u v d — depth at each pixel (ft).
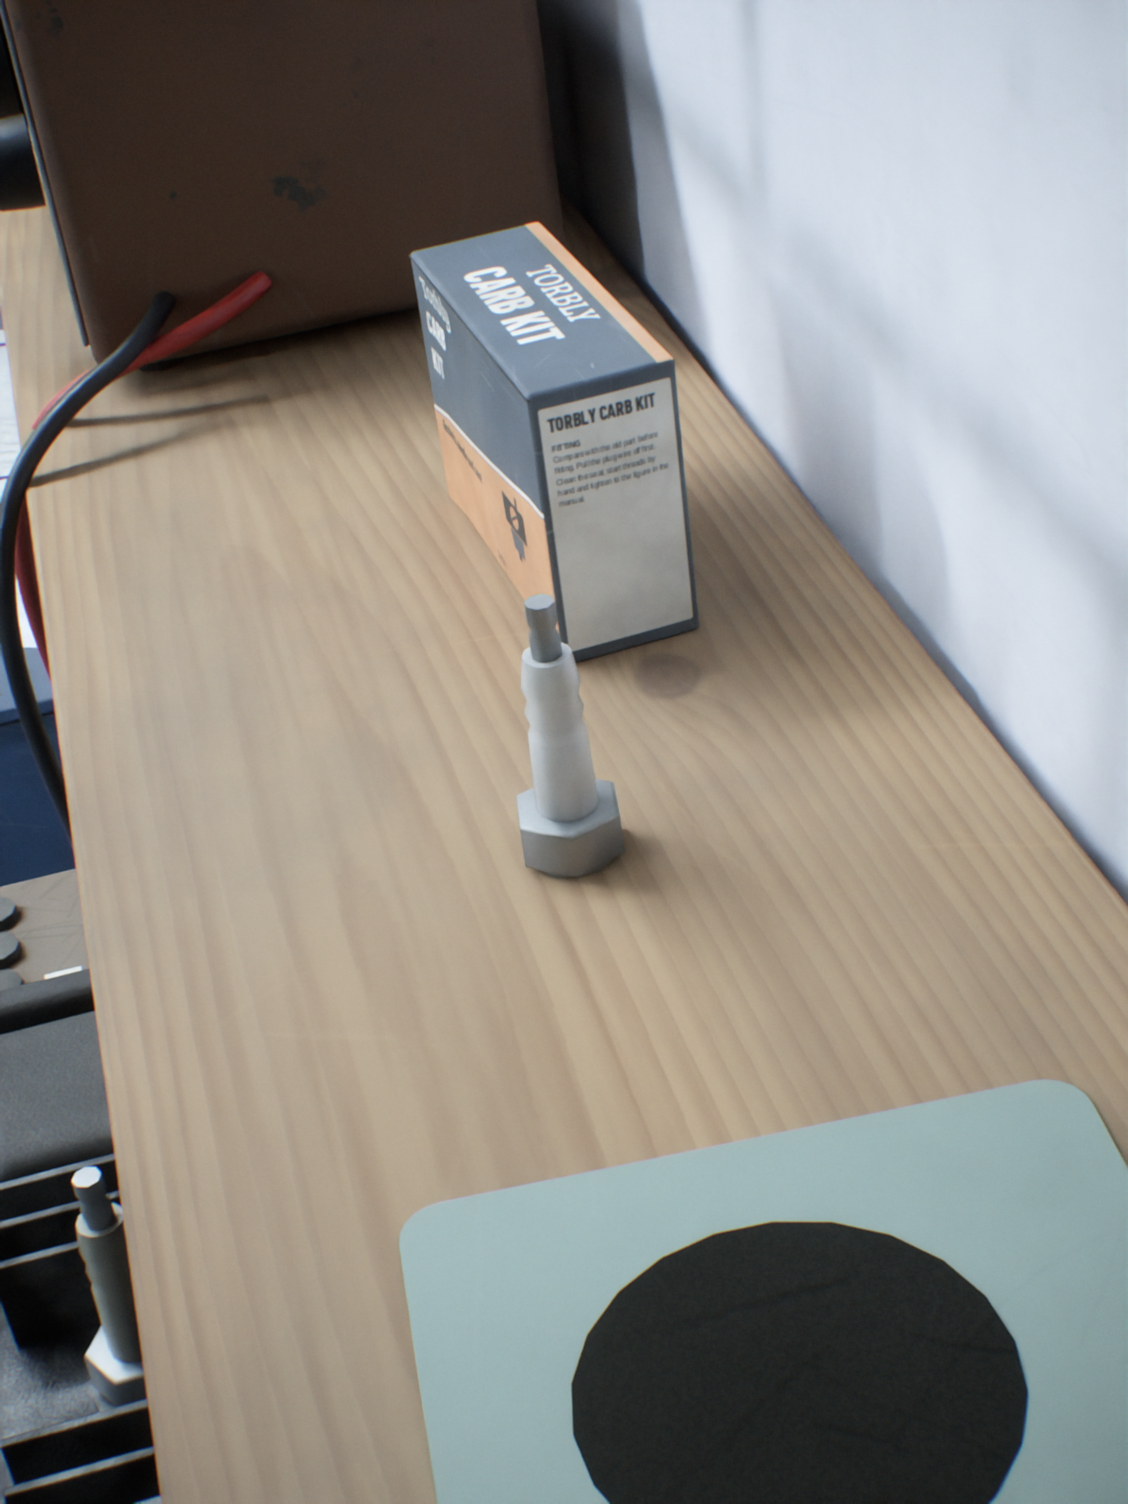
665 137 2.162
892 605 1.816
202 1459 1.159
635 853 1.541
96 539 2.020
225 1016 1.449
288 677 1.785
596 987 1.430
